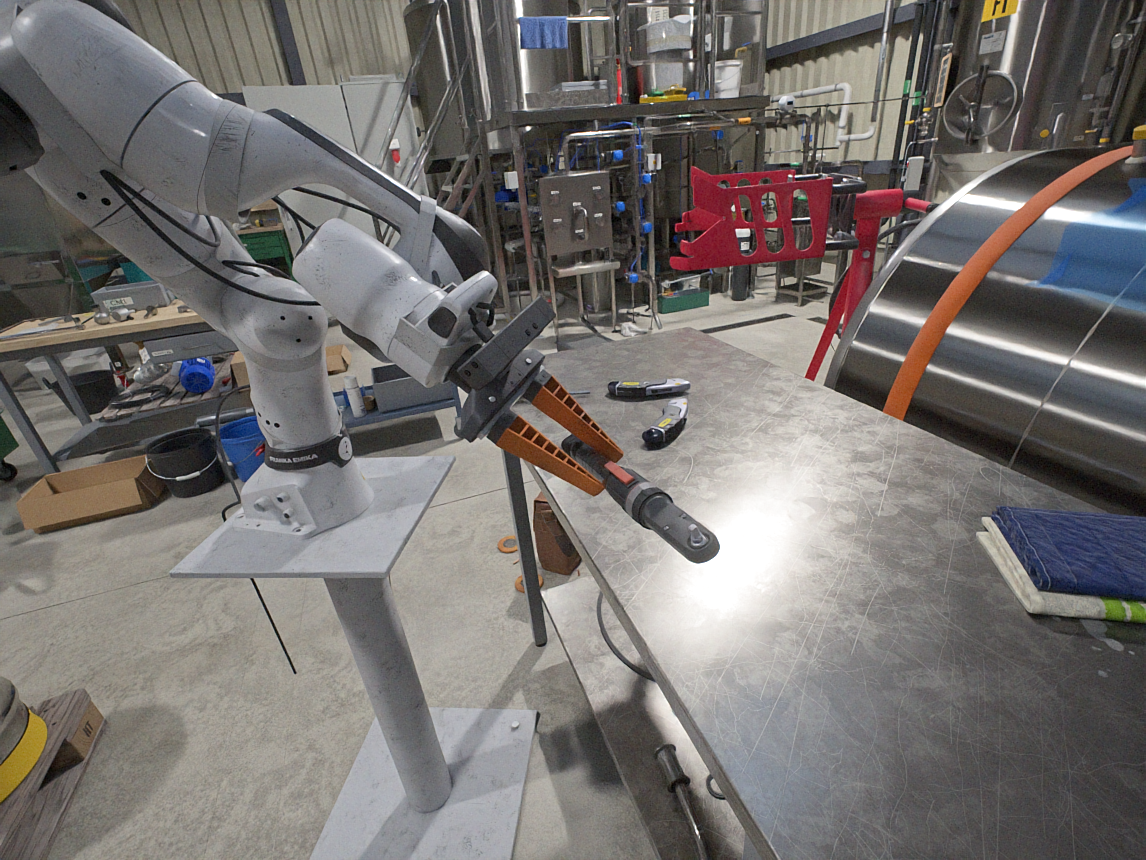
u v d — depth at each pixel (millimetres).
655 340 1414
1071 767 411
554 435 975
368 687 1089
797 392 1054
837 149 6068
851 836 382
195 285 729
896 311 1116
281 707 1582
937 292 1056
